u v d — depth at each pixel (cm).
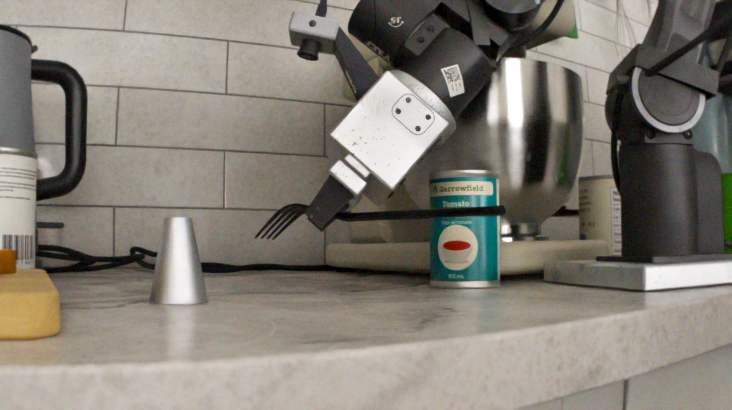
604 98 121.1
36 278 26.4
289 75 88.1
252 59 85.6
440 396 20.1
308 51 44.7
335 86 91.5
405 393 19.5
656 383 33.1
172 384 16.1
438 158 54.2
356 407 18.6
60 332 20.5
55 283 46.5
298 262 87.5
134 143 77.6
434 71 42.7
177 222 33.4
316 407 18.0
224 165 83.3
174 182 79.9
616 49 118.0
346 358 18.5
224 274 67.4
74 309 28.2
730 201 50.5
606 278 38.6
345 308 31.2
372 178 40.8
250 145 85.0
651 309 26.1
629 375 25.1
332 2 91.9
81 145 59.9
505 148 51.4
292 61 88.4
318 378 18.1
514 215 54.7
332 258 73.3
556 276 45.9
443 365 20.2
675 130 38.7
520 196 52.8
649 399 32.7
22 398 14.1
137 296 37.0
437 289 43.4
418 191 57.6
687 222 39.3
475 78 43.5
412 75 43.1
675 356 27.0
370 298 36.9
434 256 44.9
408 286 47.1
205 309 30.3
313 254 88.6
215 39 83.3
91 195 74.7
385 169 39.3
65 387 14.7
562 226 112.5
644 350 25.6
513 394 21.6
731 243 43.1
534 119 51.1
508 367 21.5
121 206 76.6
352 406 18.6
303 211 46.5
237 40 84.6
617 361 24.6
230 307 31.5
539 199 53.5
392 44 44.3
